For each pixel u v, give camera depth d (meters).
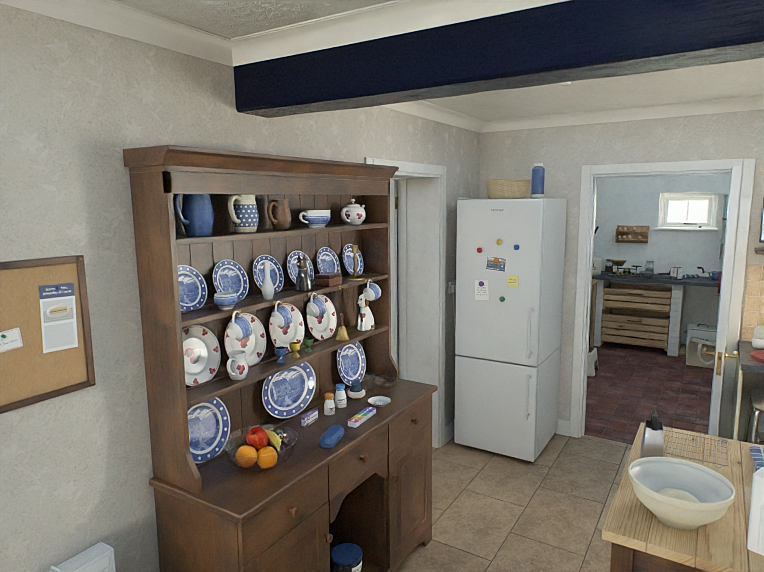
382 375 2.988
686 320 6.715
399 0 1.650
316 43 1.909
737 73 2.717
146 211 1.761
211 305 2.056
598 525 3.105
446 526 3.104
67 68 1.616
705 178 6.411
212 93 2.069
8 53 1.484
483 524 3.120
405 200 3.922
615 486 3.521
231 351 2.079
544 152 4.089
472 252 3.788
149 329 1.838
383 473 2.478
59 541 1.700
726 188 6.317
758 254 3.478
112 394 1.811
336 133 2.740
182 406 1.804
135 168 1.759
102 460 1.799
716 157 3.525
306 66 1.960
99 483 1.796
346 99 1.914
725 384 3.657
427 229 3.873
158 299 1.790
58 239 1.628
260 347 2.282
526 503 3.331
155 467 1.928
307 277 2.346
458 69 1.662
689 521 1.602
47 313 1.604
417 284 3.977
